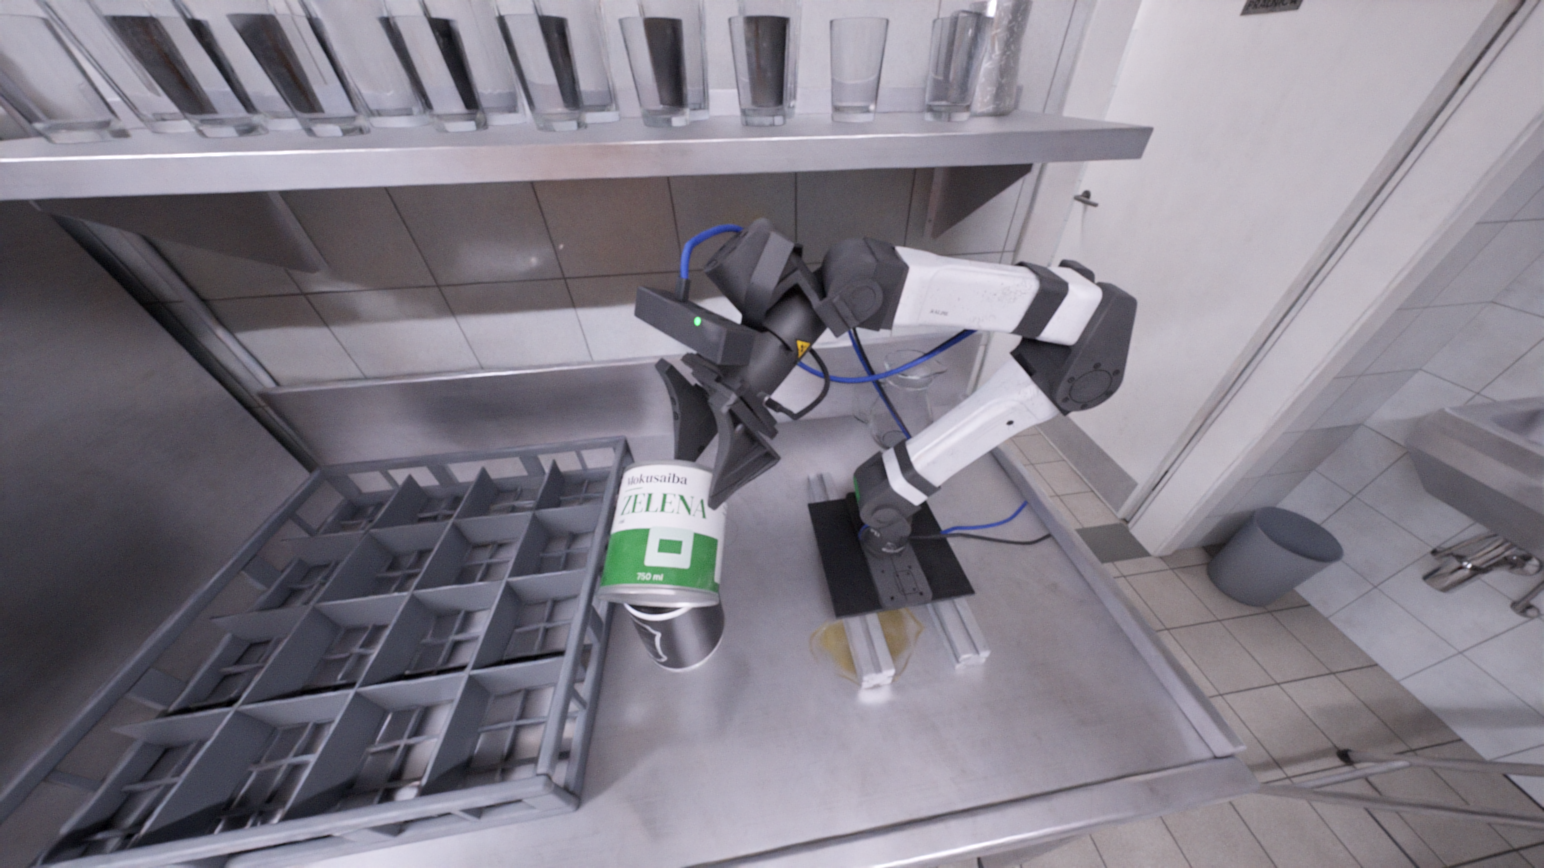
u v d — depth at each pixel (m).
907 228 0.769
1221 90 1.298
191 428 0.658
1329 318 1.112
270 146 0.395
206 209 0.531
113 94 0.526
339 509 0.737
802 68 0.609
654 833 0.441
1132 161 1.599
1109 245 1.731
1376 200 1.020
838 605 0.578
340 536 0.649
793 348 0.397
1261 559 1.421
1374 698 1.298
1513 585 1.111
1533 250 1.017
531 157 0.399
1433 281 1.031
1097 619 0.608
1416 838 1.063
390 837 0.413
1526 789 1.122
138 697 0.482
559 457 0.873
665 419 0.904
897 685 0.545
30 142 0.435
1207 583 1.591
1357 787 1.139
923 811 0.452
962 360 0.923
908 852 0.420
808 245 0.761
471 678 0.498
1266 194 1.215
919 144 0.439
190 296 0.654
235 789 0.462
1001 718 0.517
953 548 0.700
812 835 0.439
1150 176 1.538
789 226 0.737
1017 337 0.932
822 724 0.513
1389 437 1.300
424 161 0.389
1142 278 1.606
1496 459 0.908
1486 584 1.152
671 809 0.455
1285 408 1.227
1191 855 1.043
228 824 0.449
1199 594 1.558
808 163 0.435
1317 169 1.106
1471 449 0.939
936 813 0.451
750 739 0.502
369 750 0.490
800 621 0.610
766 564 0.680
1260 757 1.190
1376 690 1.315
